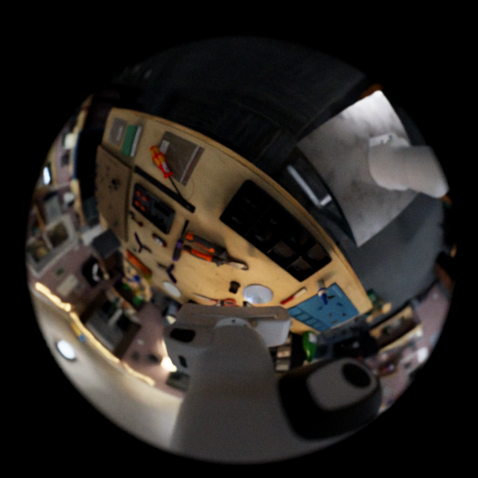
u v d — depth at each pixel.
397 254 0.834
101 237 0.380
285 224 0.253
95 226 1.336
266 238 0.281
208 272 0.395
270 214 0.249
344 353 2.088
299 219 0.243
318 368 0.055
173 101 0.576
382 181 0.183
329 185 0.278
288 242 0.268
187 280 0.453
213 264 0.369
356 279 0.280
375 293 1.182
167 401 1.129
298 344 0.471
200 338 0.108
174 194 0.272
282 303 0.384
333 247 0.253
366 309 0.337
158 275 0.503
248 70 0.342
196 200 0.272
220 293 0.443
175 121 0.724
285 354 0.434
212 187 0.248
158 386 1.500
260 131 0.719
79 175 0.314
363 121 0.123
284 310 0.202
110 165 0.228
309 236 0.252
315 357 2.487
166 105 0.599
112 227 0.399
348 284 0.296
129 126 0.149
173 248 0.376
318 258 0.274
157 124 0.170
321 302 0.355
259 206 0.245
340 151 0.213
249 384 0.055
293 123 0.617
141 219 0.346
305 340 0.451
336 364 0.055
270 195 0.223
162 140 0.197
